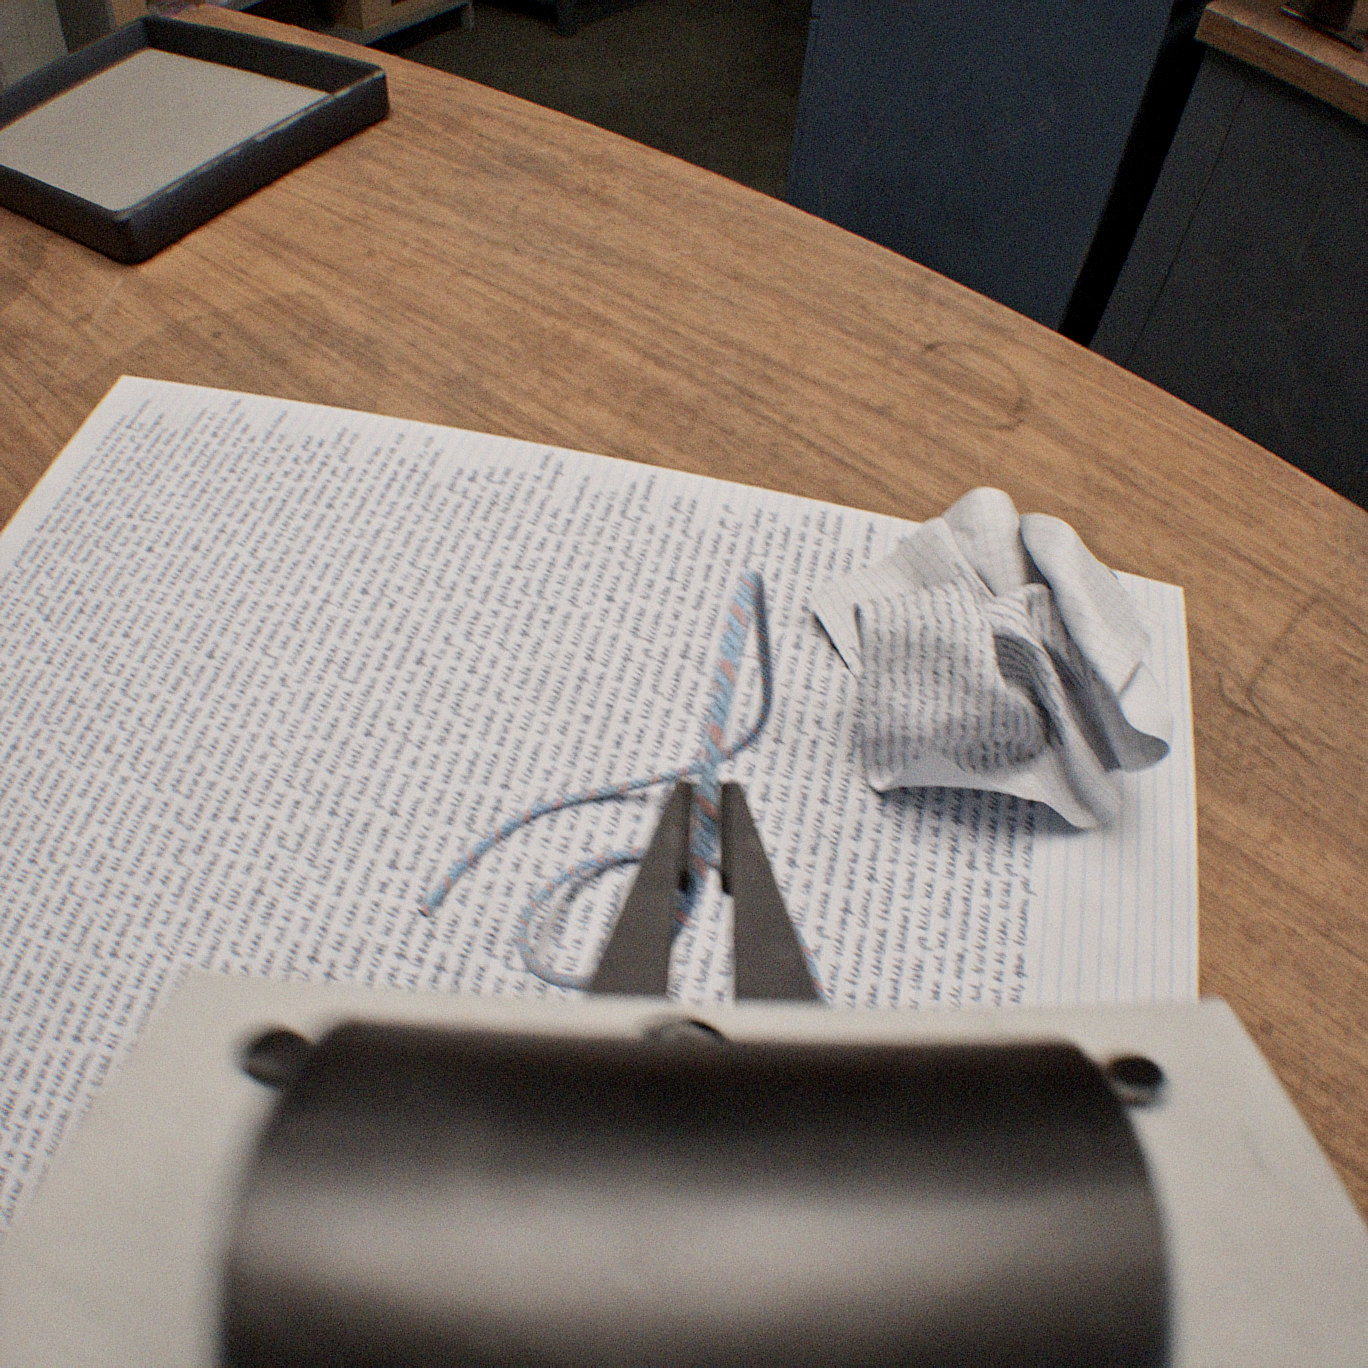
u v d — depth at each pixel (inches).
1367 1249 2.33
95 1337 2.09
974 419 18.60
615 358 18.99
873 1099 2.21
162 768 13.79
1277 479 18.38
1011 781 14.17
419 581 15.82
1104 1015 3.47
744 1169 2.04
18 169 22.81
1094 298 67.83
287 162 22.31
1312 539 17.55
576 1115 2.16
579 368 18.78
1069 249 57.94
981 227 60.81
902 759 14.21
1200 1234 2.49
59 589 15.43
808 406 18.50
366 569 15.91
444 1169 2.03
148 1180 2.64
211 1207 2.58
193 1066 3.14
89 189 21.97
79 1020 11.73
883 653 13.34
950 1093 2.23
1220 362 56.59
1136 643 13.12
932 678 13.43
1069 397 19.19
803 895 13.30
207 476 16.91
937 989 12.66
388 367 18.62
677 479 17.28
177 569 15.75
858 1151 2.07
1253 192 48.23
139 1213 2.52
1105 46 47.62
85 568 15.69
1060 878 13.58
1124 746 13.04
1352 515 18.02
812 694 15.03
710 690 14.97
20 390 18.15
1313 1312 2.17
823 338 19.66
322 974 12.35
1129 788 14.40
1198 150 48.69
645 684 14.98
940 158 59.16
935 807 14.10
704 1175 2.03
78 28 73.63
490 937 12.77
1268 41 41.34
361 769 13.97
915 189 61.87
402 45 99.11
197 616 15.26
